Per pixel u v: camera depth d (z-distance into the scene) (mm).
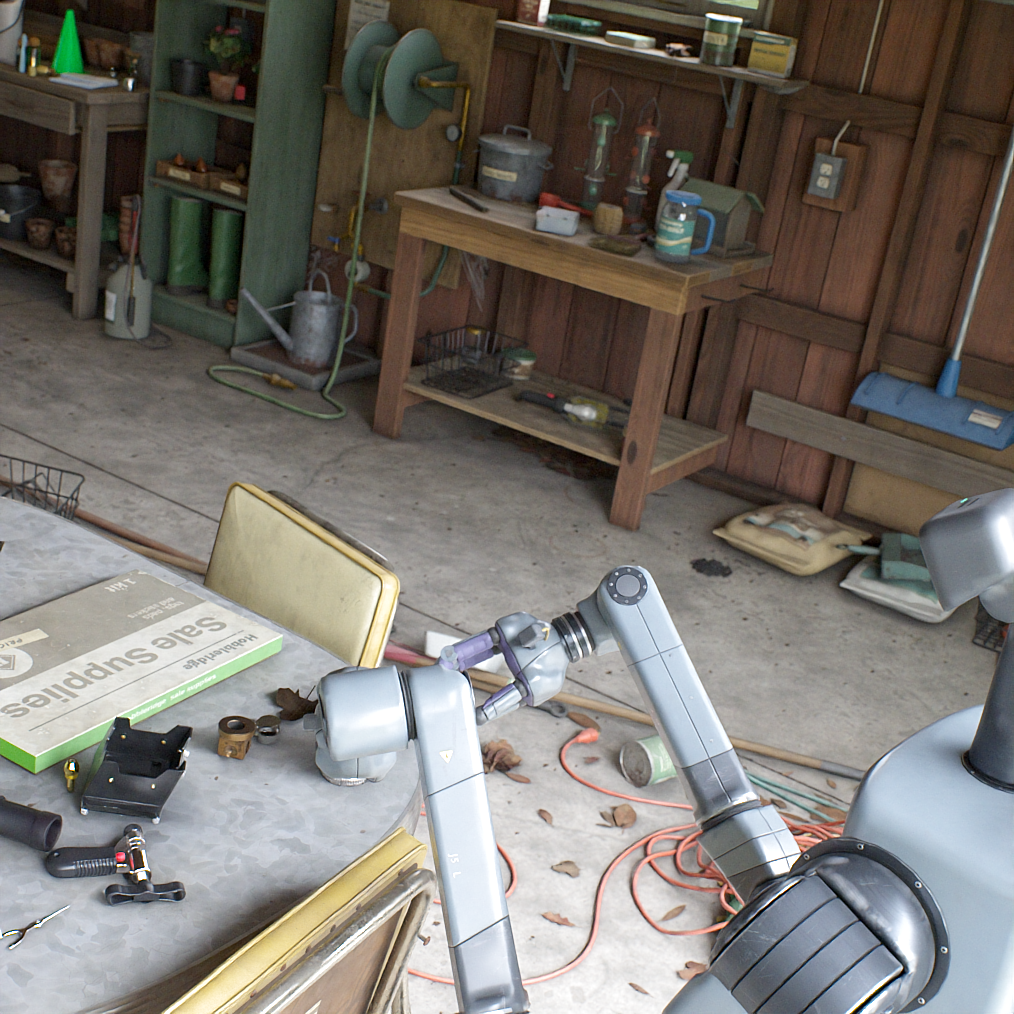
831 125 4790
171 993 1495
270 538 2321
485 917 1354
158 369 5526
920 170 4578
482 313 5688
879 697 3958
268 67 5440
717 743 1739
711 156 4782
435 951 2769
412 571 4252
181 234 5882
